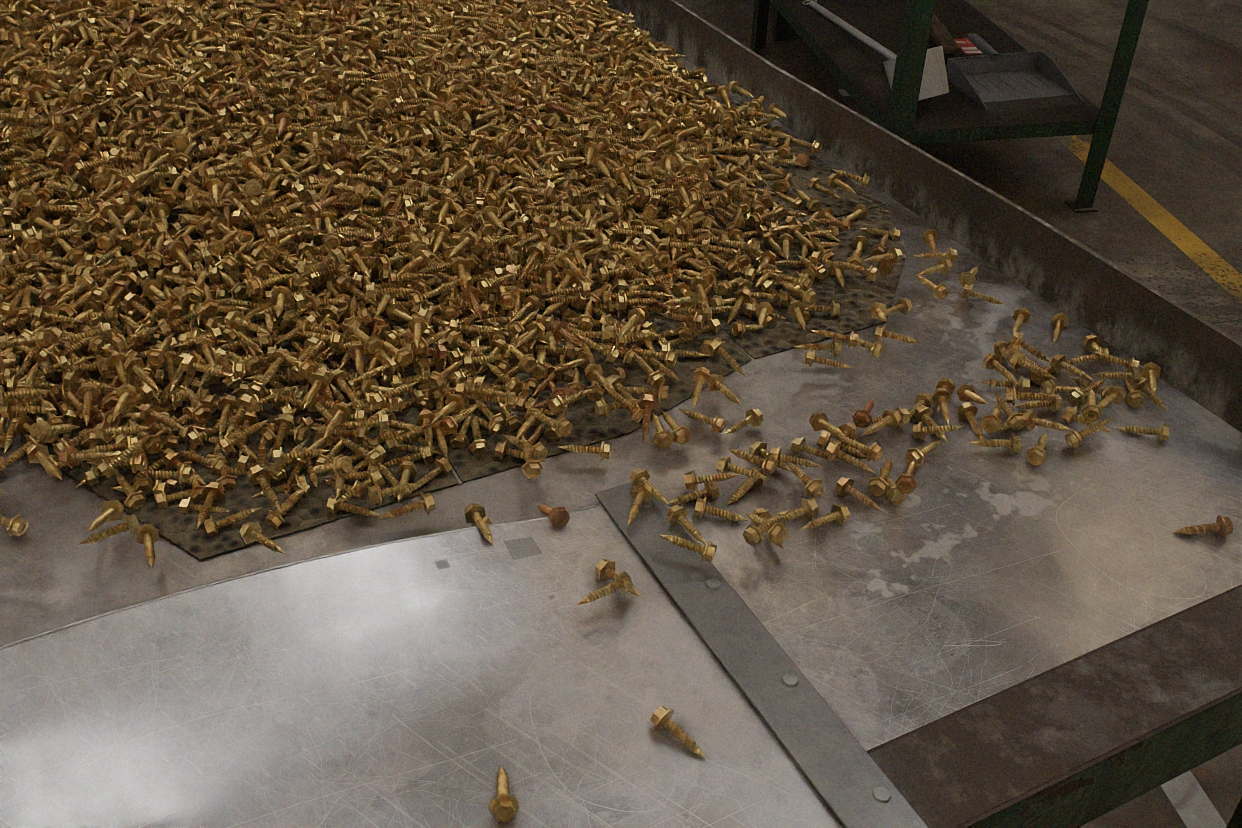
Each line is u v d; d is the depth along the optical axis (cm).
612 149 97.6
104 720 52.4
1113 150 312.1
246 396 68.1
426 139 90.7
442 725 54.0
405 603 58.5
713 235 90.1
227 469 67.0
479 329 76.9
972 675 57.5
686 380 76.1
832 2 333.3
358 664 55.9
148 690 53.5
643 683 56.3
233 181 84.5
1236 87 349.2
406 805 50.7
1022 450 71.7
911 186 95.5
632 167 91.9
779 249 88.7
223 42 100.1
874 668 57.8
